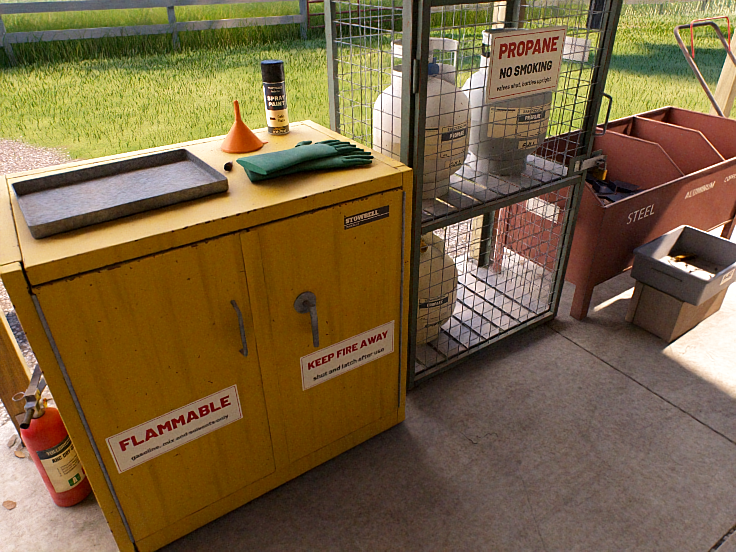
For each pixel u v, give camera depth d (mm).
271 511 1505
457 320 2267
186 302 1120
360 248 1323
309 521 1477
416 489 1559
